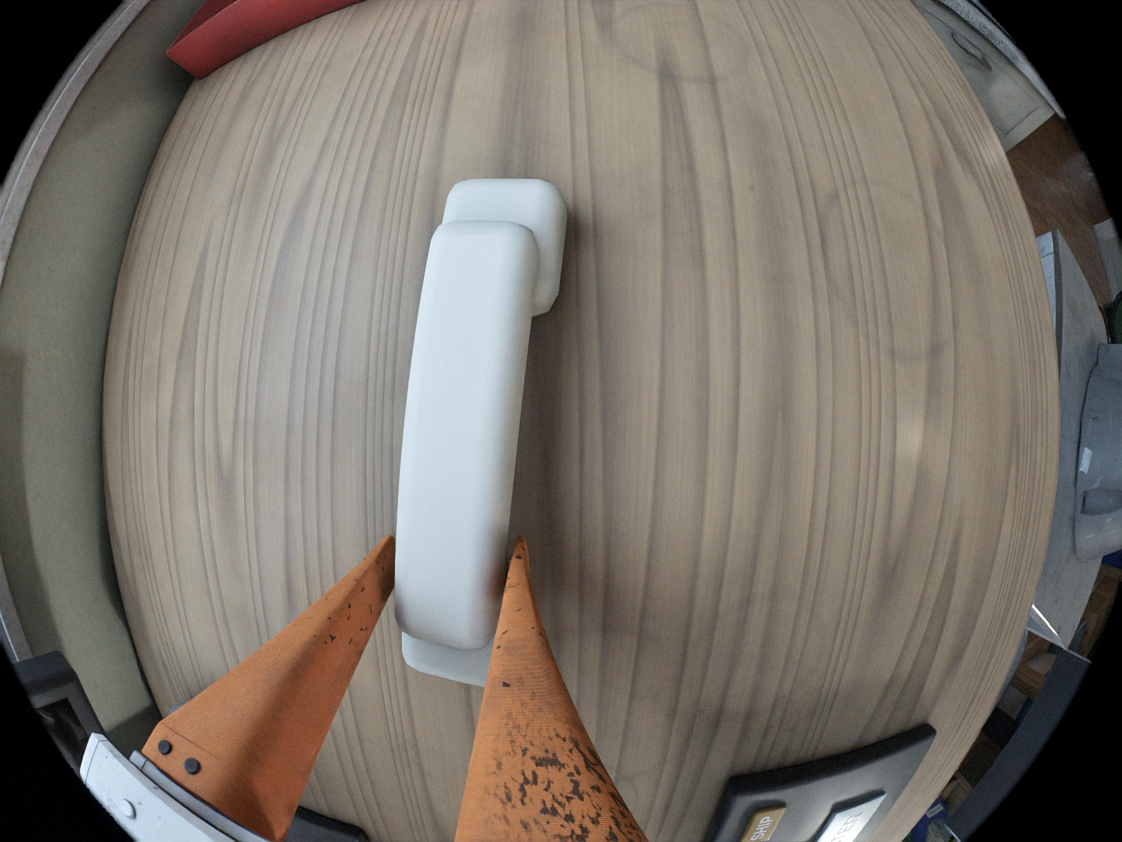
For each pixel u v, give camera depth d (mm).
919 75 139
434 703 165
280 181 180
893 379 146
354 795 170
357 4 182
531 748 62
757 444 153
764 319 153
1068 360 183
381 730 168
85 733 53
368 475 169
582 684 158
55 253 134
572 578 159
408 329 168
